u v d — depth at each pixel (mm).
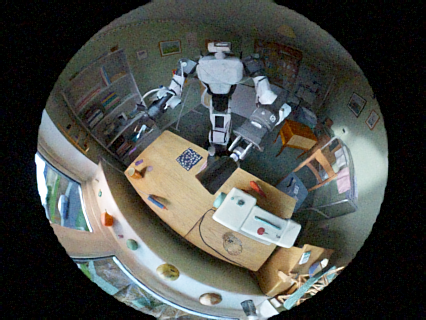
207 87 546
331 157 894
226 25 734
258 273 306
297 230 229
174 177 670
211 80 484
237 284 220
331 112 1107
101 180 428
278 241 226
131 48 408
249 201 317
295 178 900
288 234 230
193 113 2265
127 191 683
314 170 712
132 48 419
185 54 1145
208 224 508
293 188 844
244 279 284
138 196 806
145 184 640
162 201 580
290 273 130
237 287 189
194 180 657
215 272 325
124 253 204
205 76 457
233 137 1815
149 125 411
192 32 745
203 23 602
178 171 693
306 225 887
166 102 392
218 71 416
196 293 128
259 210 298
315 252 158
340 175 447
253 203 313
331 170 511
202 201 584
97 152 605
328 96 1124
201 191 617
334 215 471
